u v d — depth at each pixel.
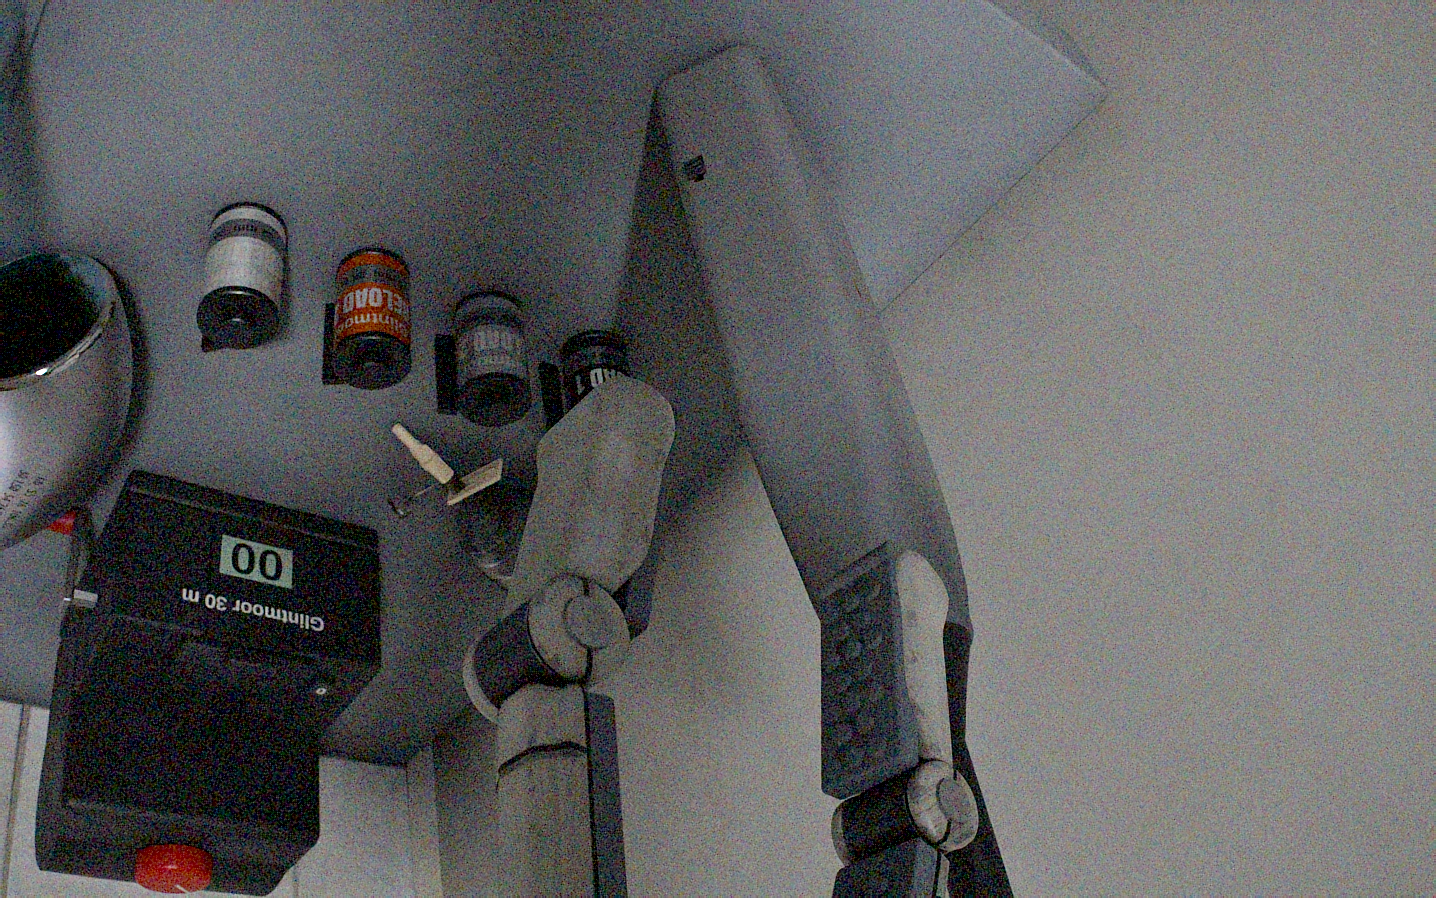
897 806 0.148
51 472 0.358
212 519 0.459
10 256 0.359
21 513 0.369
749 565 0.520
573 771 0.115
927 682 0.159
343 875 0.629
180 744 0.460
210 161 0.349
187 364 0.413
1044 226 0.433
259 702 0.464
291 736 0.495
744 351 0.285
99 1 0.300
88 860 0.445
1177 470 0.361
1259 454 0.339
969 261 0.460
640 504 0.140
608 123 0.369
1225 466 0.347
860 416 0.269
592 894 0.108
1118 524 0.374
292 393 0.436
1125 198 0.405
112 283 0.352
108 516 0.470
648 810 0.531
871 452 0.266
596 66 0.352
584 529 0.134
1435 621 0.283
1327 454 0.321
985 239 0.456
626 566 0.133
